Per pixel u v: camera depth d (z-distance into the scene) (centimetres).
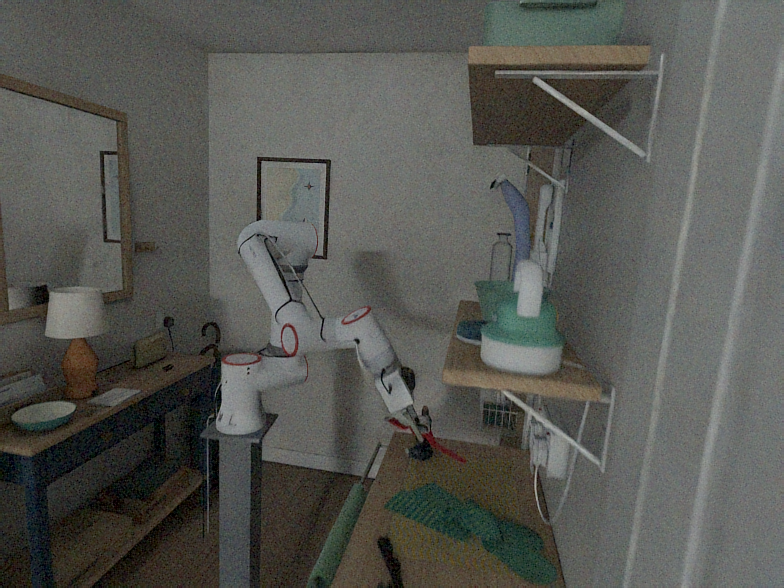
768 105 34.2
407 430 260.8
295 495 247.8
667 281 48.3
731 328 36.7
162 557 198.4
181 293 245.1
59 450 142.1
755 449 32.3
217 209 262.3
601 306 72.0
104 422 159.1
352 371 261.7
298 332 103.6
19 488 163.9
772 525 29.9
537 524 93.2
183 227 241.8
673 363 46.1
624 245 63.5
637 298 56.6
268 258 120.5
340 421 267.9
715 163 41.3
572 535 76.8
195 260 254.7
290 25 205.8
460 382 63.0
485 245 237.0
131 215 204.9
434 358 251.3
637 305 56.4
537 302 61.4
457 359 67.8
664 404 47.3
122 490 191.1
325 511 235.9
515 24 62.3
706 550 38.0
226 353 275.4
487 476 109.7
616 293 65.1
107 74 185.3
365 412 264.0
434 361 251.6
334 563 82.7
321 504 241.4
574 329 89.0
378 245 247.7
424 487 103.0
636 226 59.3
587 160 91.1
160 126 218.0
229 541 143.0
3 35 144.9
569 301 95.9
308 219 251.3
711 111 42.9
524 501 100.7
